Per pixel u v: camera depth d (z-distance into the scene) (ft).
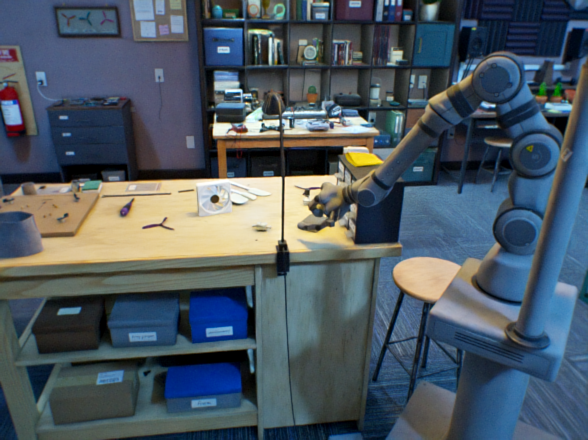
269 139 11.068
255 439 6.094
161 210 5.724
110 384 5.689
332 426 6.299
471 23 14.359
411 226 12.082
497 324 3.494
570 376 7.211
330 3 12.578
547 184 3.445
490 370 4.013
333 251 4.871
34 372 7.141
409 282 5.909
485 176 15.752
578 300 9.102
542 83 14.812
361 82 14.080
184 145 14.761
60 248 4.806
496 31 14.485
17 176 14.449
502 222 3.615
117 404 5.633
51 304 5.488
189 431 6.194
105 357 5.251
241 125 10.938
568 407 6.648
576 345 7.880
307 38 13.929
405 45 13.573
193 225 5.348
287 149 13.792
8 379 5.198
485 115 13.145
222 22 12.206
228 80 13.123
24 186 6.042
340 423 6.346
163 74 13.824
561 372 7.289
